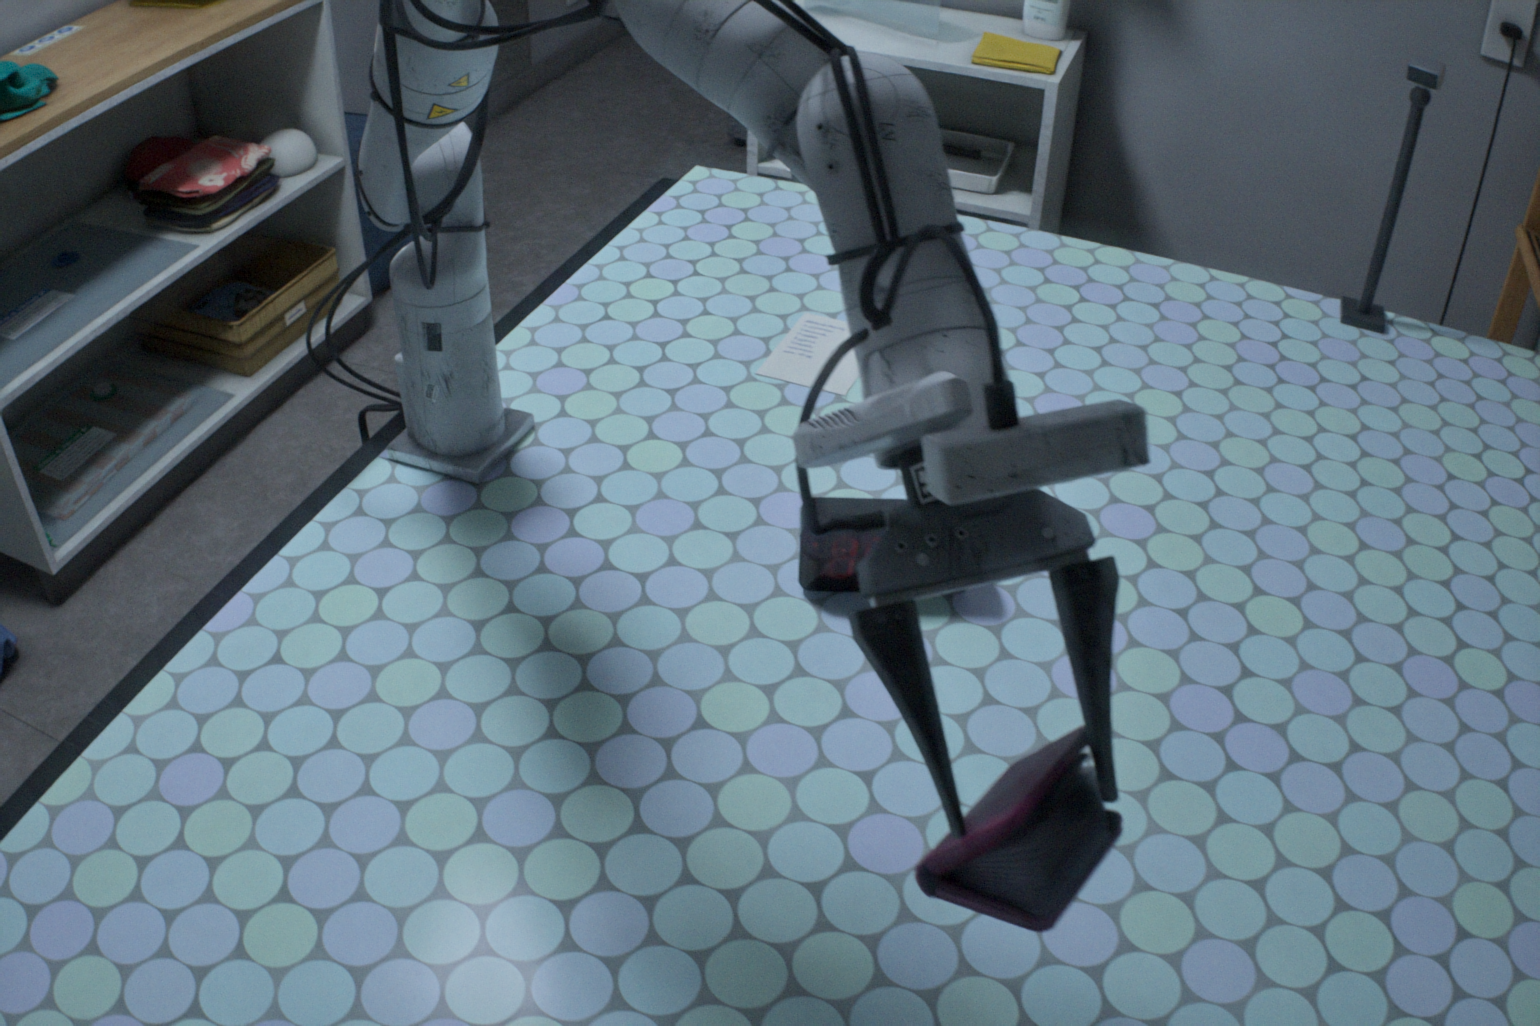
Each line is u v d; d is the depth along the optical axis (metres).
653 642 1.076
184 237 2.407
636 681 1.040
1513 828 0.907
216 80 2.710
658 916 0.860
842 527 0.614
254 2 2.359
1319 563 1.171
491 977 0.815
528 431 1.315
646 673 1.047
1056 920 0.571
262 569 1.134
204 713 0.991
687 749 0.984
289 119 2.701
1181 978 0.818
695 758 0.976
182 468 2.504
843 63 0.618
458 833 0.911
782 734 0.998
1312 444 1.329
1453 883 0.869
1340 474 1.286
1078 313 1.536
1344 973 0.813
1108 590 0.613
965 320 0.610
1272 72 1.998
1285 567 1.166
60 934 0.807
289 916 0.842
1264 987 0.809
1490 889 0.861
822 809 0.939
